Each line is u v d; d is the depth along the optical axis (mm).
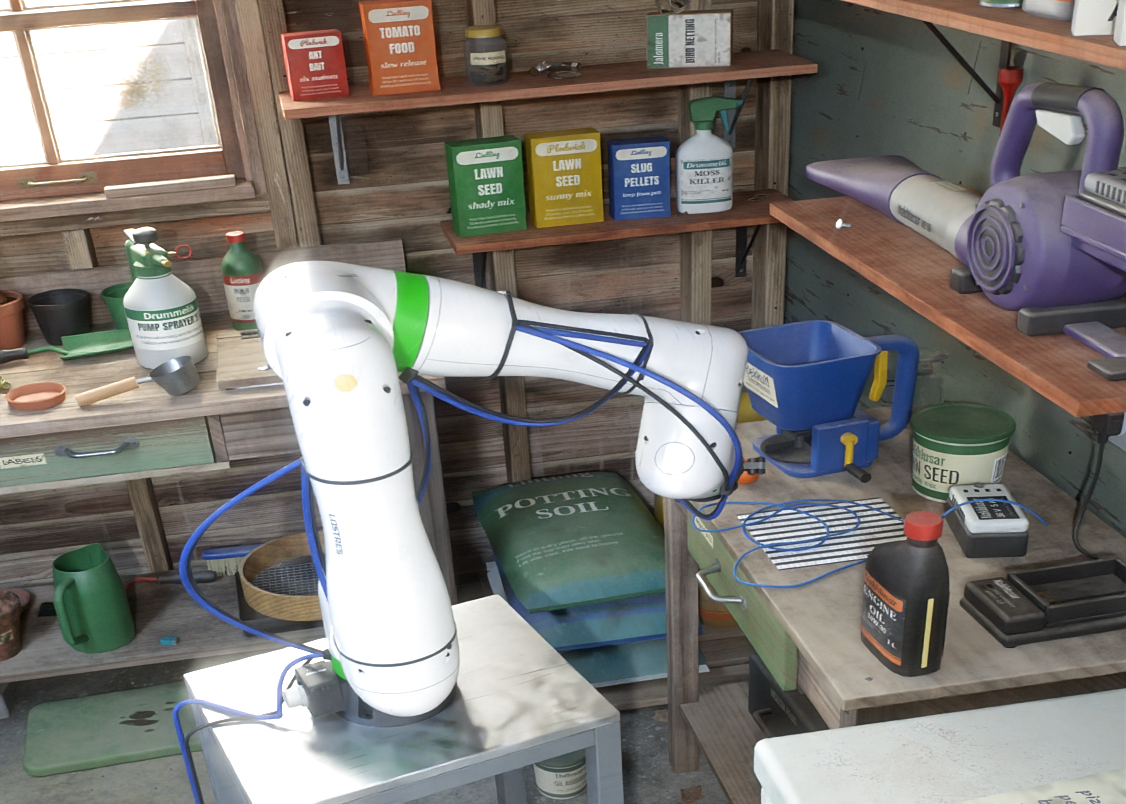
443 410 3179
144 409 2378
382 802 1627
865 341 2059
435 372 1511
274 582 2988
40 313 2674
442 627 1464
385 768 1633
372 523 1376
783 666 1797
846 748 1408
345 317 1319
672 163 2953
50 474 2454
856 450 2091
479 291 1504
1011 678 1601
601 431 3268
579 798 2581
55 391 2467
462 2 2718
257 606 2796
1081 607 1642
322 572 1525
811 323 2152
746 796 2289
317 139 2813
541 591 2672
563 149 2671
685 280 3051
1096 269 1498
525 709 1725
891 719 1621
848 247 1906
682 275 3068
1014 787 1337
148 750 2758
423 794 1646
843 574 1834
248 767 1651
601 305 3099
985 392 2239
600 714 1706
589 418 3248
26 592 2993
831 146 2695
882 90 2428
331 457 1332
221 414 2445
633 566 2698
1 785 2723
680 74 2565
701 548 2099
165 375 2378
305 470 1378
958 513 1887
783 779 1372
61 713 2892
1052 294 1520
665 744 2715
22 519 3157
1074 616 1648
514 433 3130
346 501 1362
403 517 1391
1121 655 1624
